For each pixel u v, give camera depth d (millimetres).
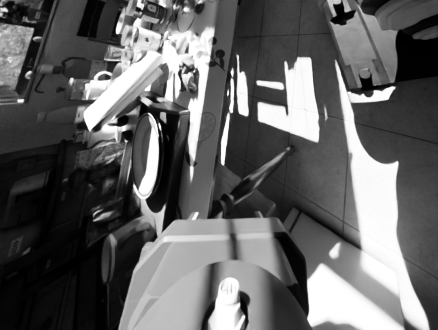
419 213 567
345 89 806
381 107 701
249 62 1255
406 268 558
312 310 450
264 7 1265
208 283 54
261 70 1167
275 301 52
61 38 1360
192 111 337
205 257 87
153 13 503
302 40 1009
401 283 558
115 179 488
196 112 327
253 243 100
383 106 697
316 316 439
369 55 615
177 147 315
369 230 642
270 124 1037
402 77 556
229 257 88
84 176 428
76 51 1439
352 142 743
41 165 1256
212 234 103
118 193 480
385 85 707
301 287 95
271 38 1164
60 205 1076
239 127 1195
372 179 671
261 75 1158
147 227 312
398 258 576
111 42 1089
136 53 686
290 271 80
